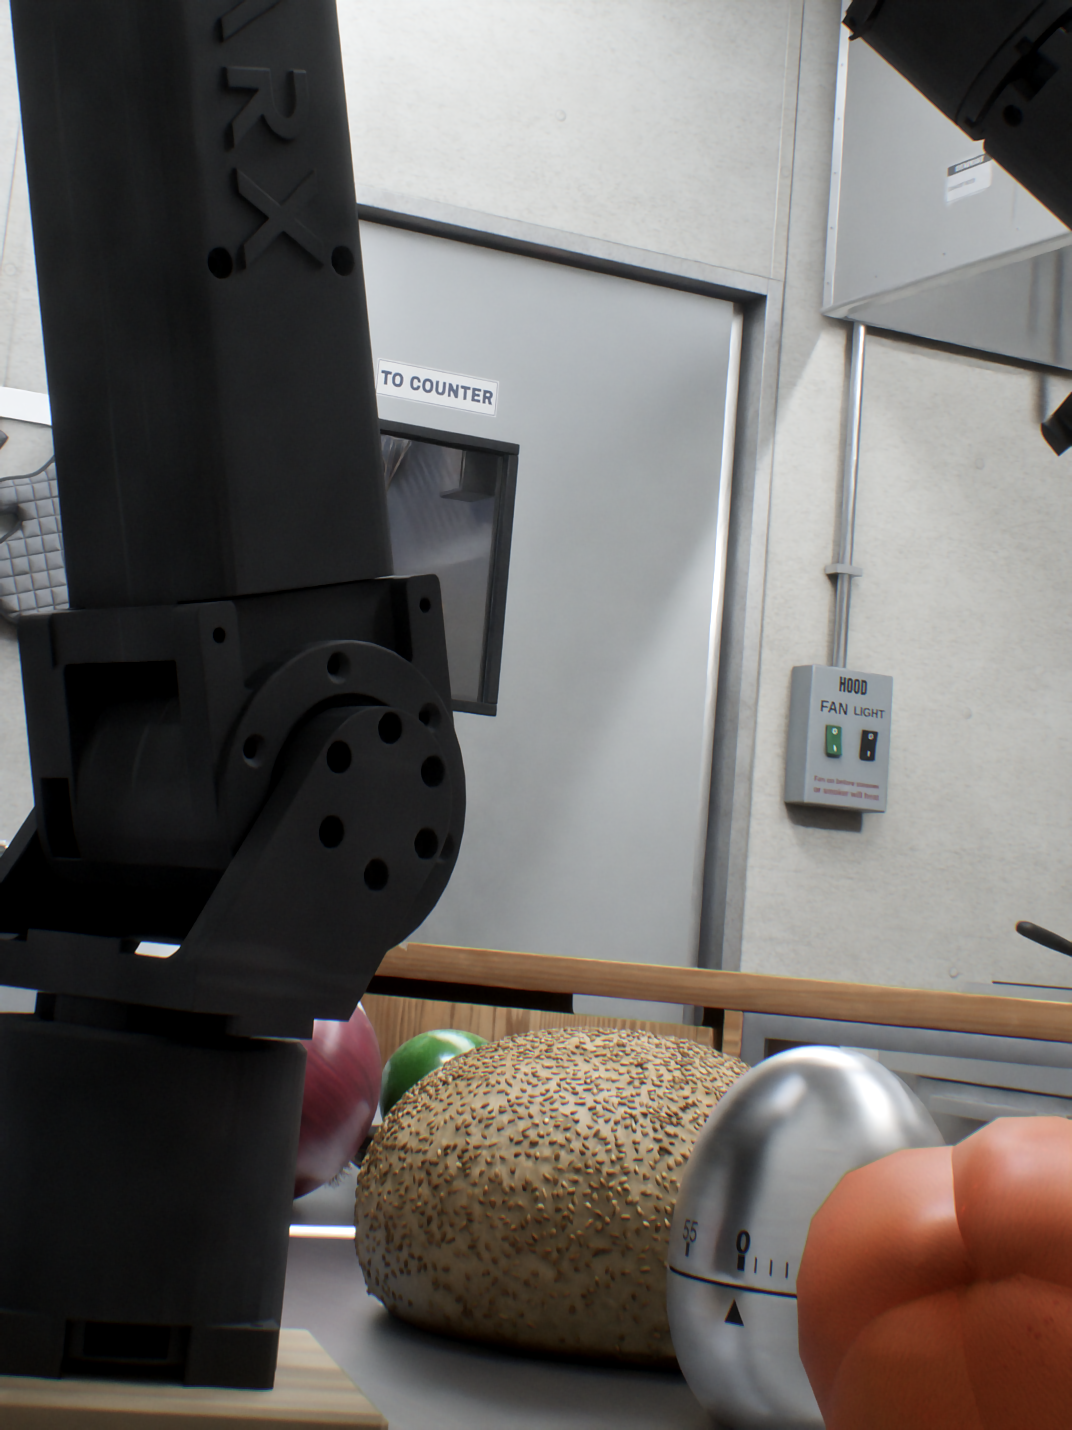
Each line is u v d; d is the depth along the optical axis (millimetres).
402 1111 611
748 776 3800
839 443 3960
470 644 6940
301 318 478
